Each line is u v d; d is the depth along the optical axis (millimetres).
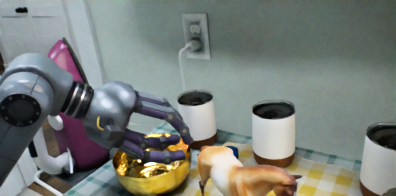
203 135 700
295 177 369
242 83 837
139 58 1015
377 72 647
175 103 1005
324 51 689
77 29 1099
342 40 660
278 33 729
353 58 662
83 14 1050
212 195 575
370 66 650
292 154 615
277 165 611
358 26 633
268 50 760
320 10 660
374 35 624
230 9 772
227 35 805
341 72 686
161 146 621
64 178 704
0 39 4627
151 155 572
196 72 908
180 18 865
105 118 507
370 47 636
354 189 547
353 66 668
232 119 903
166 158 582
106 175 668
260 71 794
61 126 672
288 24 709
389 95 652
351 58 664
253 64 797
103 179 656
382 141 489
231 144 719
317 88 730
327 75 705
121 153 641
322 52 692
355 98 692
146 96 572
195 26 840
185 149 647
